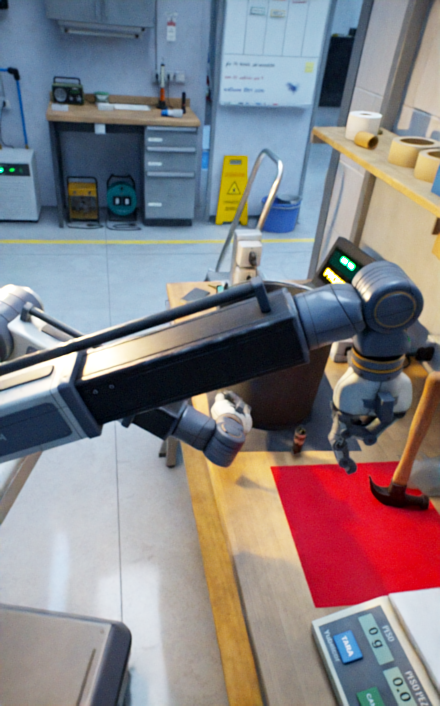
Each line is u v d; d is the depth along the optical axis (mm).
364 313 582
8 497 886
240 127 4628
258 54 4343
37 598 1859
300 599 937
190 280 3975
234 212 4944
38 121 4697
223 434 971
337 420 676
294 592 947
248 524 1058
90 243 4427
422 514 1110
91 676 1423
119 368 613
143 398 633
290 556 1006
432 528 1083
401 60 1609
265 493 1126
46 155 4854
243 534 1038
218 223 4963
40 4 4280
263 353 601
